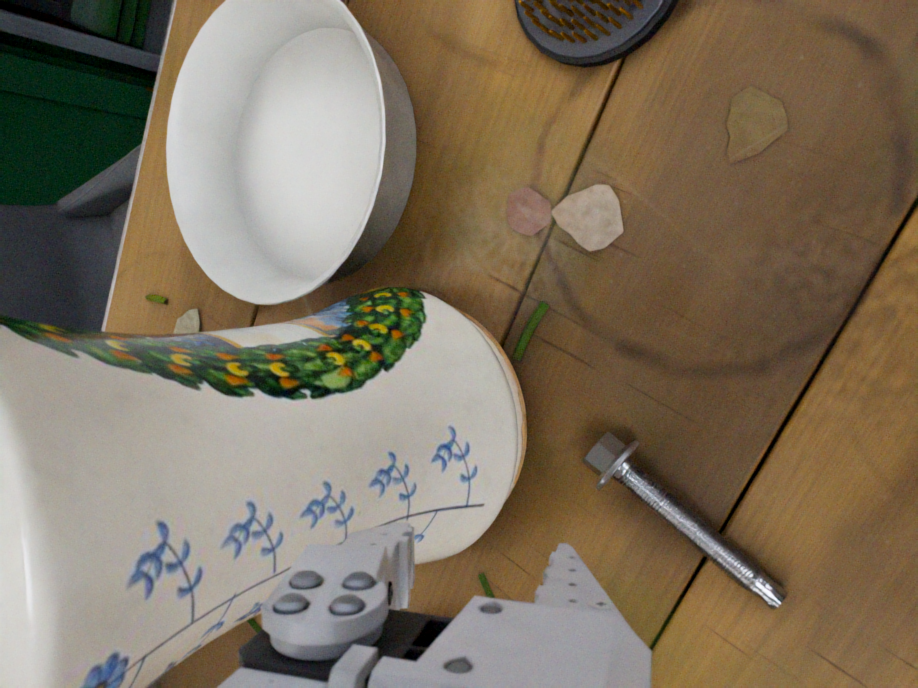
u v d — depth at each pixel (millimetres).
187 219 423
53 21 1941
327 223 408
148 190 509
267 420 231
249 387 234
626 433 320
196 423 208
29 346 182
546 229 335
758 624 293
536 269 339
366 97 385
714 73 287
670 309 304
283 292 387
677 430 306
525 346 344
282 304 440
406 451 278
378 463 266
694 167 294
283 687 113
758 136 278
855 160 262
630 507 321
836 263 268
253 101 435
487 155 349
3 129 1436
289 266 428
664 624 327
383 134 330
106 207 1267
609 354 321
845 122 263
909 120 251
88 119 1556
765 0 275
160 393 204
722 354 293
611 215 315
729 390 293
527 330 341
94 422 178
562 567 170
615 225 314
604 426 325
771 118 275
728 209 288
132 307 532
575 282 328
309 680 115
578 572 167
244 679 115
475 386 311
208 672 512
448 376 304
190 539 194
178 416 204
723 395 295
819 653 281
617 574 327
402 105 356
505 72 340
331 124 400
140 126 1655
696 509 304
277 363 253
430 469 289
